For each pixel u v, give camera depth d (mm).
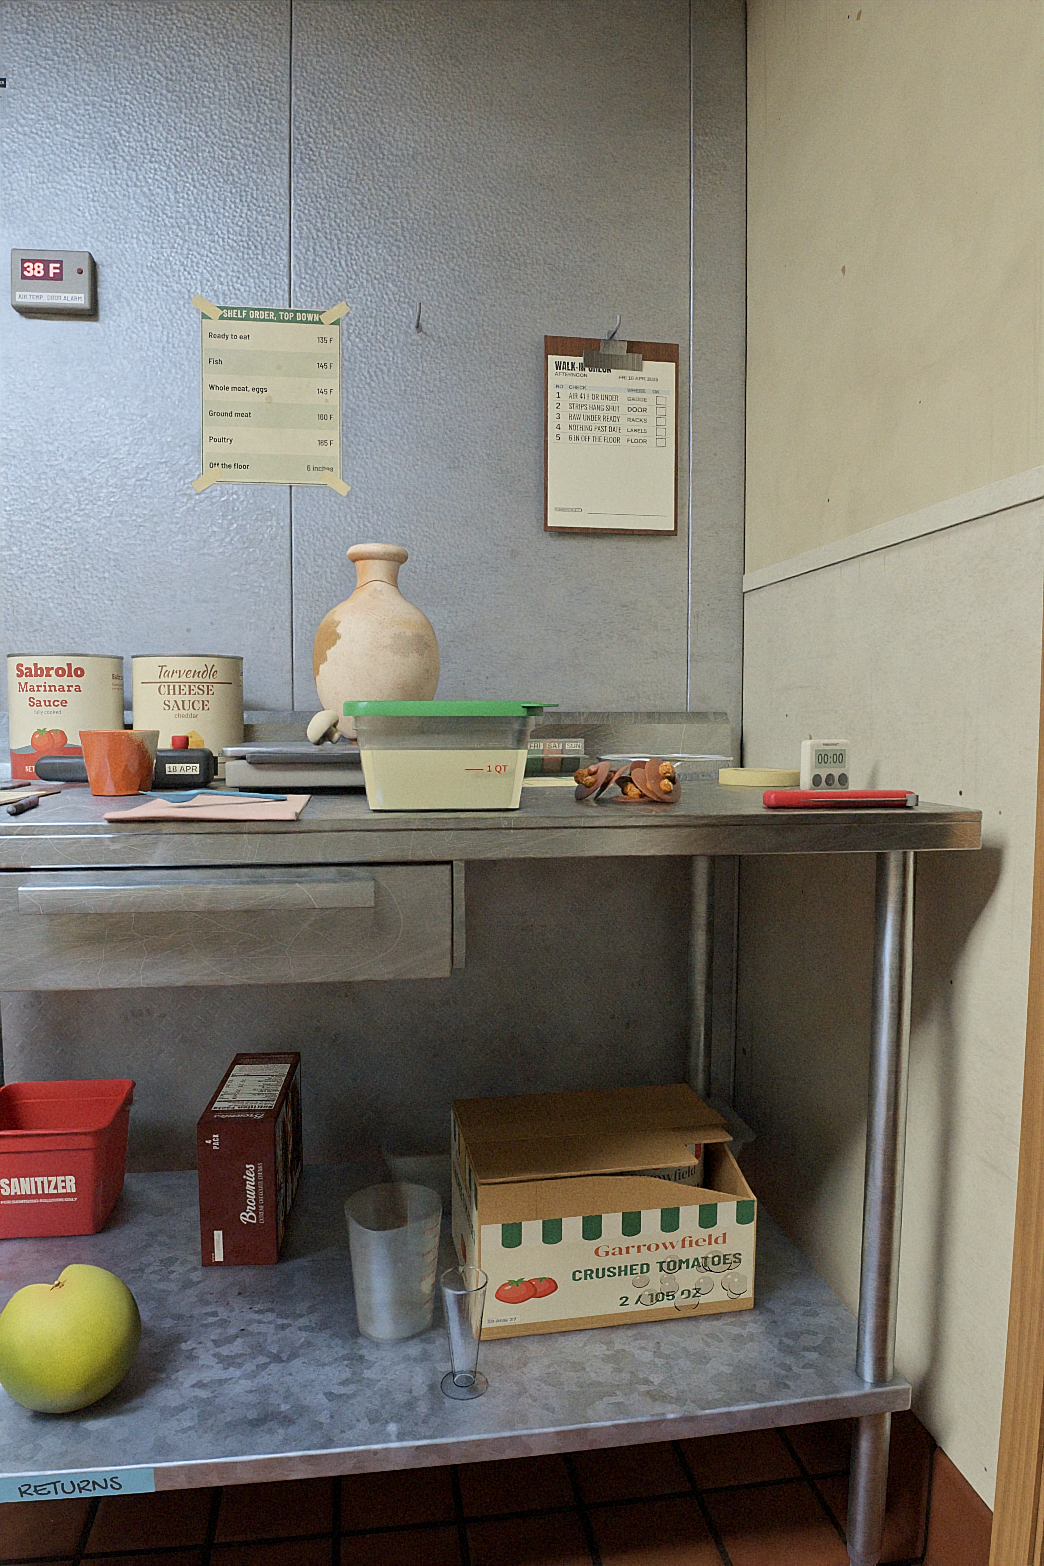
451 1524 1211
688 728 1680
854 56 1299
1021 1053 1000
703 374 1692
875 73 1247
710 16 1651
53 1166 1355
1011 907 1016
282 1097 1389
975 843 997
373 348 1608
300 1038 1666
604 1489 1268
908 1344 1207
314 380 1596
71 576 1563
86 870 876
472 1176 1182
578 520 1658
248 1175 1304
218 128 1547
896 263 1214
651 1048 1760
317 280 1587
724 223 1679
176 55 1529
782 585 1572
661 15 1638
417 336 1617
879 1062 1052
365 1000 1678
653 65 1642
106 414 1553
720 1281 1205
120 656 1434
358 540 1626
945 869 1135
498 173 1617
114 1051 1622
